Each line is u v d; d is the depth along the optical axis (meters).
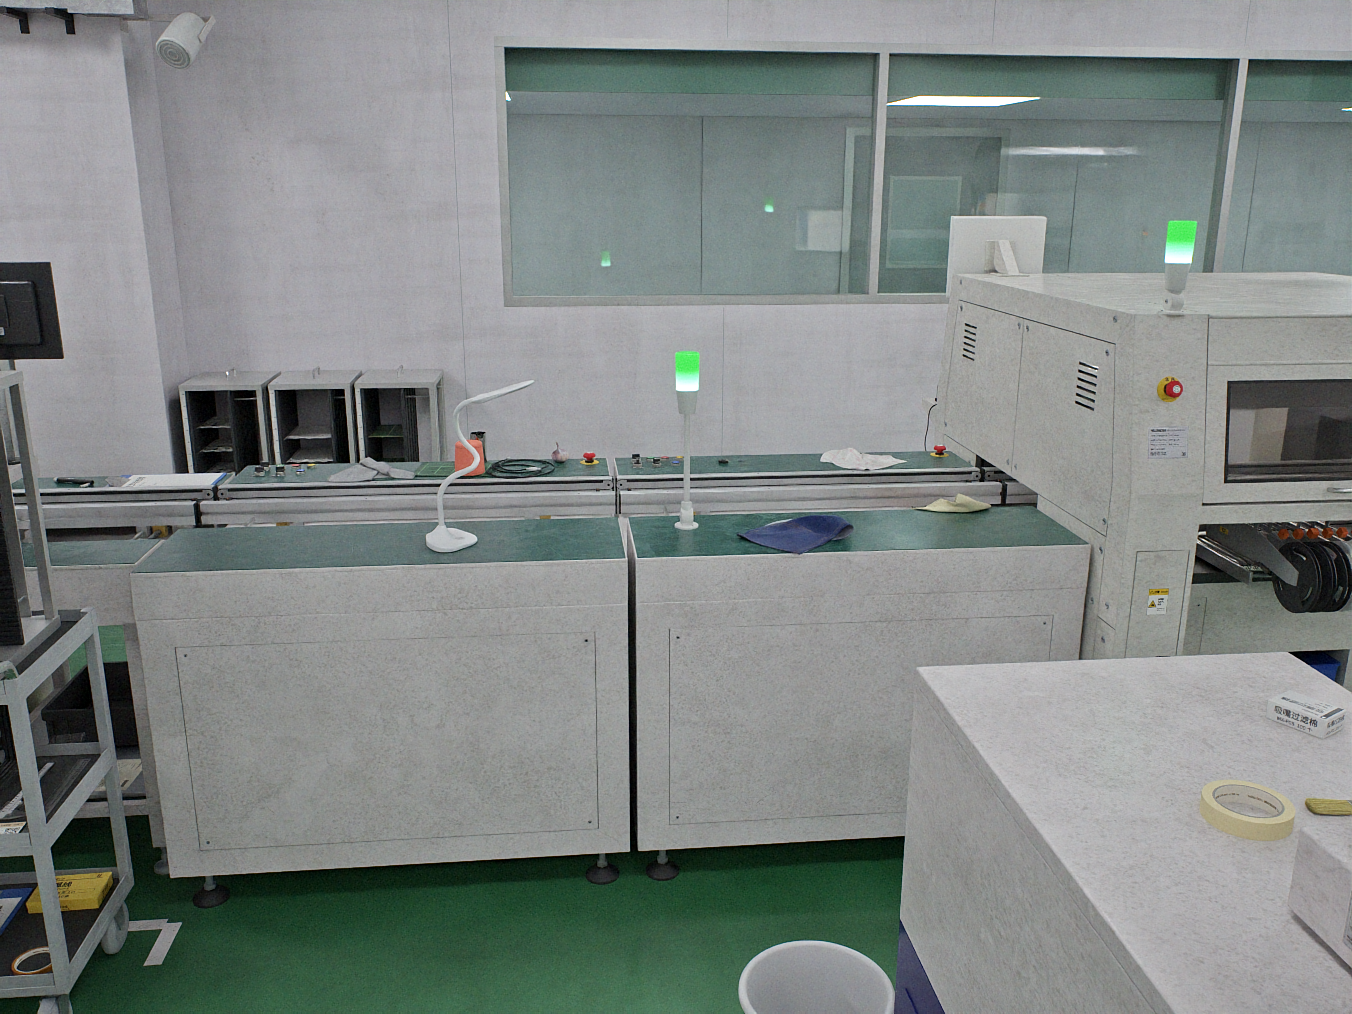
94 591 2.768
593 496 3.298
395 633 2.719
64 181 4.347
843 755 2.937
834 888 2.979
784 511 3.545
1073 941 1.319
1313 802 1.455
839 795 2.967
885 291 7.007
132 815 3.310
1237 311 2.709
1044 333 3.122
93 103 4.286
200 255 4.801
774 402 5.237
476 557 2.731
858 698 2.898
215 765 2.760
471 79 4.730
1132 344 2.647
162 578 2.623
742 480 3.524
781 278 6.937
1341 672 3.237
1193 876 1.315
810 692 2.879
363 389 4.668
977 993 1.637
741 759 2.908
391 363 5.005
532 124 6.547
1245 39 5.026
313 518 3.227
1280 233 7.199
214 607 2.654
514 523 3.006
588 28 4.726
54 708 3.270
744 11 4.773
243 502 3.198
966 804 1.662
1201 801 1.446
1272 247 7.218
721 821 2.950
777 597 2.799
